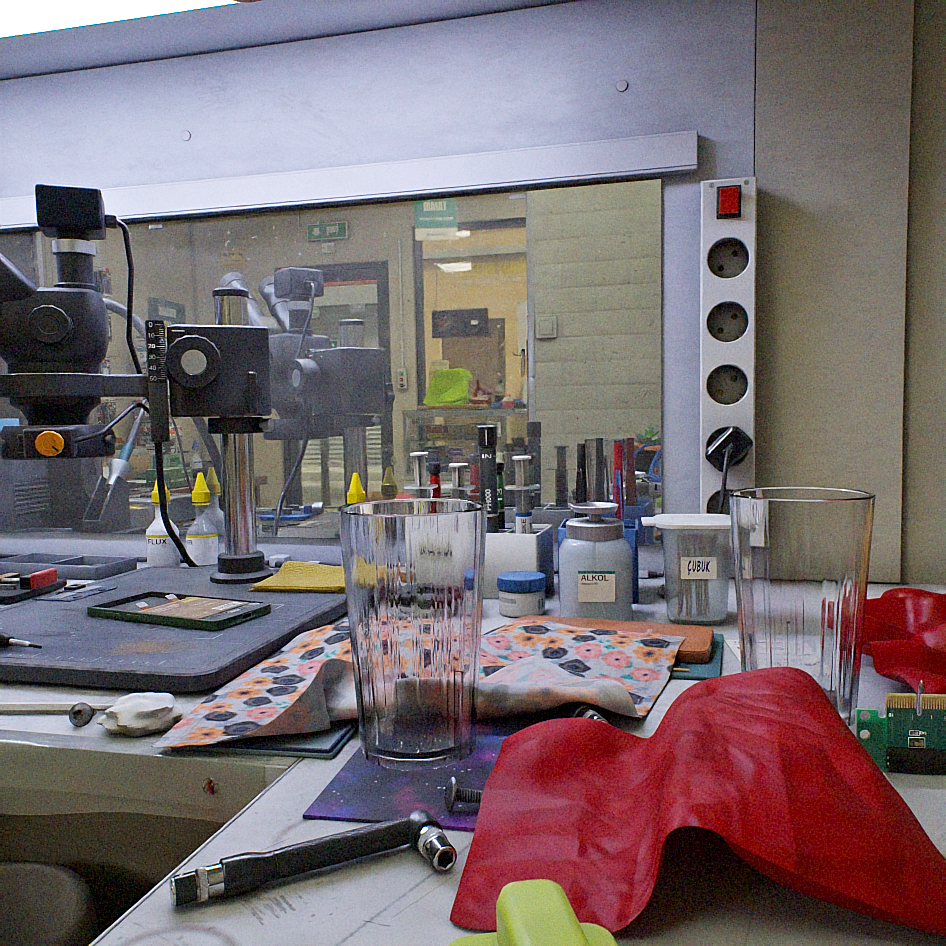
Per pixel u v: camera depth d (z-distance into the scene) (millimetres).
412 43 941
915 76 829
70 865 1157
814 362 859
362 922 305
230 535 851
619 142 876
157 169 1033
